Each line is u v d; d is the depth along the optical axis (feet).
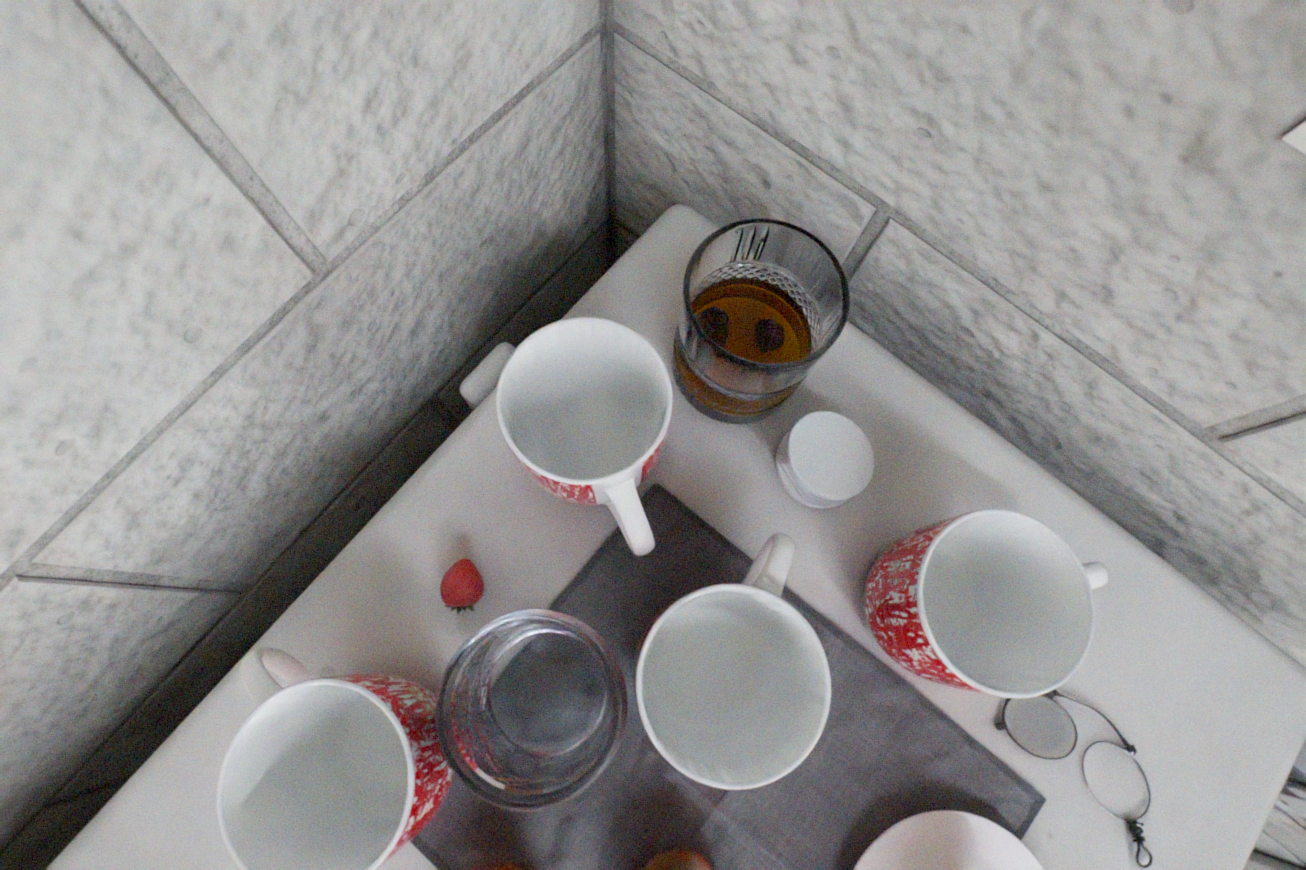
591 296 1.398
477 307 1.780
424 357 1.723
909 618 0.961
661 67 1.390
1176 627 1.224
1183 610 1.233
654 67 1.403
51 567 1.124
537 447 1.265
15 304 0.783
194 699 1.910
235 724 1.145
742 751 1.027
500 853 1.093
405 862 1.091
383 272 1.349
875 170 1.214
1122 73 0.805
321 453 1.613
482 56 1.164
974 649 1.159
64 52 0.659
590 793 1.122
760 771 0.897
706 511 1.270
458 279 1.606
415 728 0.903
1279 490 1.137
